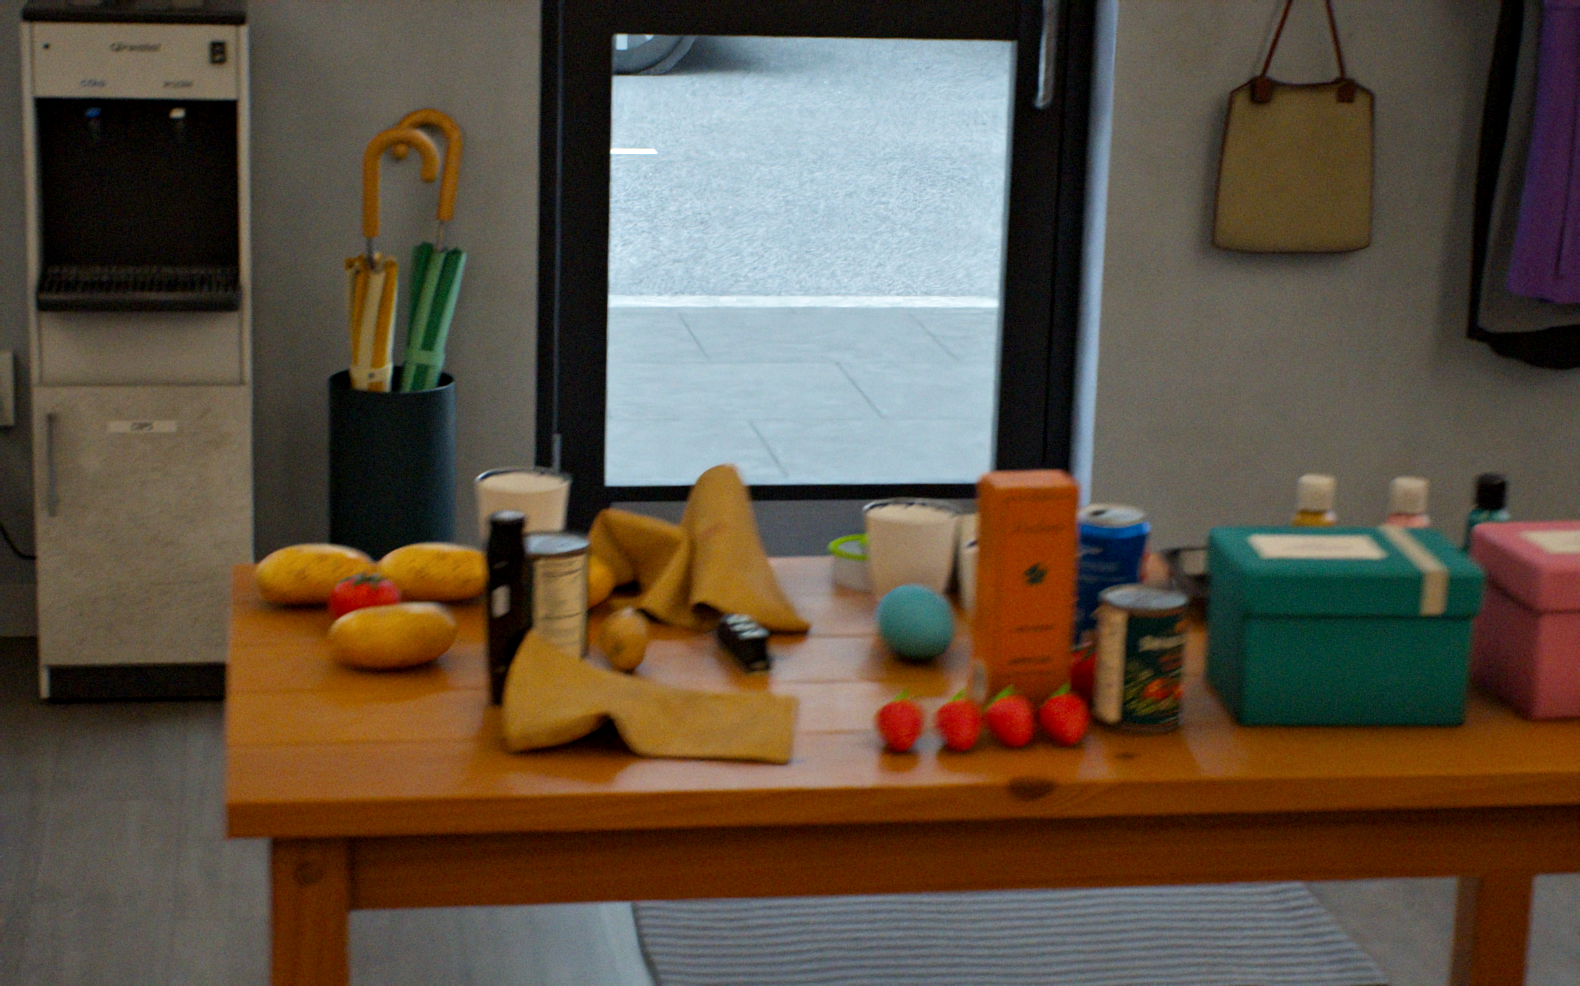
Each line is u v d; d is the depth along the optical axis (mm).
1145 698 2382
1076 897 4142
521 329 5144
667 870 2299
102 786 4448
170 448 4697
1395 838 2390
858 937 3980
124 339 4664
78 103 4692
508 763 2280
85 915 3983
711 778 2264
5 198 4954
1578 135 5065
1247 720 2419
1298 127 5210
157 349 4676
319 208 5040
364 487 4924
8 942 3890
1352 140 5225
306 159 5017
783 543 5457
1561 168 5064
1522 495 5514
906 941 3974
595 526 2693
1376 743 2392
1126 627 2373
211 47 4572
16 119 4927
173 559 4740
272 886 2235
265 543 5164
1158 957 3952
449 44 5008
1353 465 5447
